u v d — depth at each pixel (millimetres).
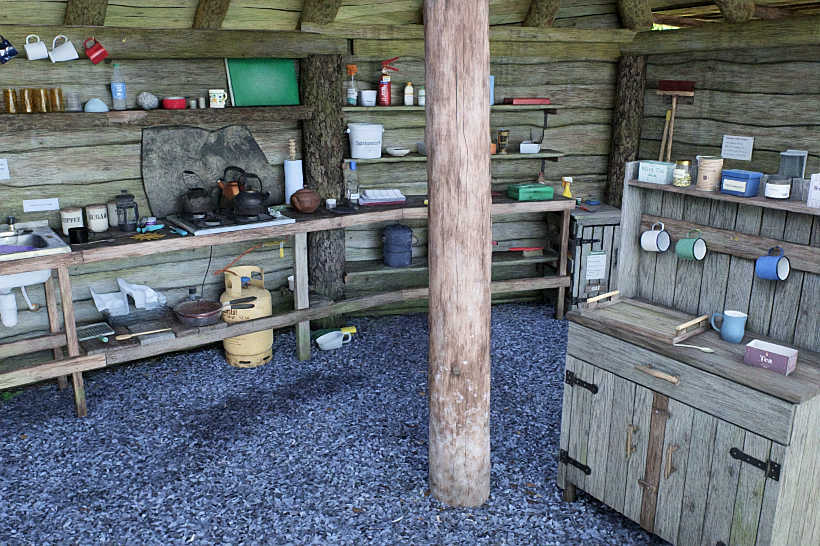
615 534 2854
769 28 4282
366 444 3527
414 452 3441
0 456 3394
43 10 3853
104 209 3935
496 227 5391
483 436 2966
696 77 4934
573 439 2939
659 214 2901
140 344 3839
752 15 4485
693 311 2844
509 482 3202
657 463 2606
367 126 4607
